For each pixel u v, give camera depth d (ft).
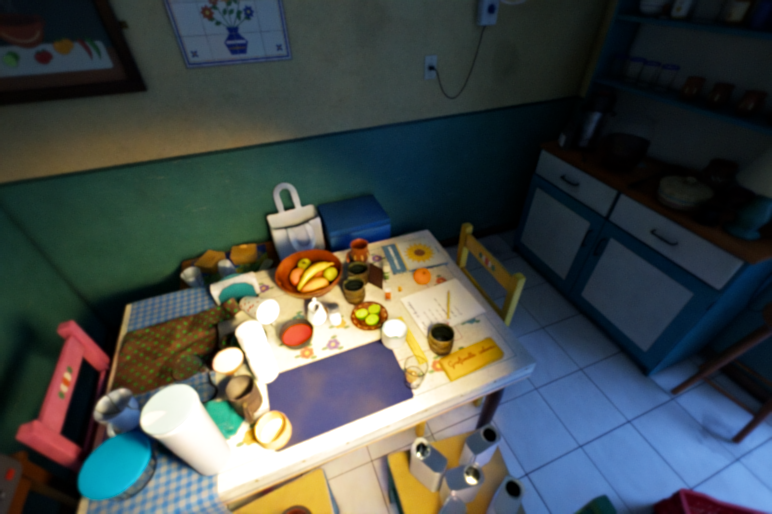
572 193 6.670
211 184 5.912
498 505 3.092
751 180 4.248
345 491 4.933
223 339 3.720
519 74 6.846
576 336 6.933
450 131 7.053
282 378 3.548
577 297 7.218
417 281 4.472
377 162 6.858
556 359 6.538
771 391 5.739
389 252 5.019
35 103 4.457
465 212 8.664
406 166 7.171
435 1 5.481
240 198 6.256
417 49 5.826
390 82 5.993
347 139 6.333
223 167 5.815
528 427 5.591
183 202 5.920
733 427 5.569
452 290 4.455
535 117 7.655
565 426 5.600
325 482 3.744
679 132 5.985
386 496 4.884
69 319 5.796
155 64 4.667
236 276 4.300
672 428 5.563
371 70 5.755
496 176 8.307
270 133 5.765
